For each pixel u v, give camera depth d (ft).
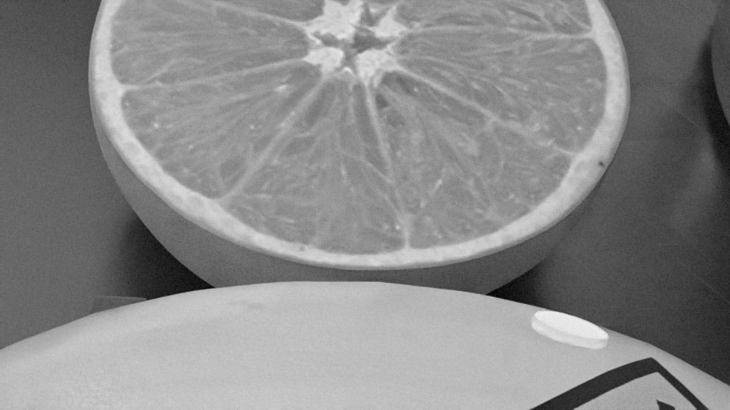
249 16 0.709
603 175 0.671
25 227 0.755
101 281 0.742
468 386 0.278
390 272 0.634
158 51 0.694
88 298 0.736
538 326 0.313
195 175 0.655
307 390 0.273
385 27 0.711
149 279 0.746
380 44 0.705
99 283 0.742
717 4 0.886
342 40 0.705
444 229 0.648
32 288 0.736
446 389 0.276
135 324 0.310
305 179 0.659
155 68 0.688
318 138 0.672
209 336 0.296
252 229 0.640
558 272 0.770
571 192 0.662
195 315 0.309
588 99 0.694
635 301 0.765
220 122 0.673
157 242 0.758
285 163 0.663
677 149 0.822
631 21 0.871
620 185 0.805
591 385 0.287
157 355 0.291
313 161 0.665
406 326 0.300
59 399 0.283
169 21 0.704
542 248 0.664
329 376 0.278
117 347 0.299
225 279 0.670
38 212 0.761
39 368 0.300
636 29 0.868
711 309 0.766
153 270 0.749
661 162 0.816
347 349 0.288
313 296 0.316
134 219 0.764
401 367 0.282
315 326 0.298
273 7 0.713
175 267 0.751
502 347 0.296
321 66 0.695
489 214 0.654
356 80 0.692
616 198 0.800
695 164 0.817
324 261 0.634
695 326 0.760
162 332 0.301
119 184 0.681
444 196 0.658
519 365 0.290
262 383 0.276
